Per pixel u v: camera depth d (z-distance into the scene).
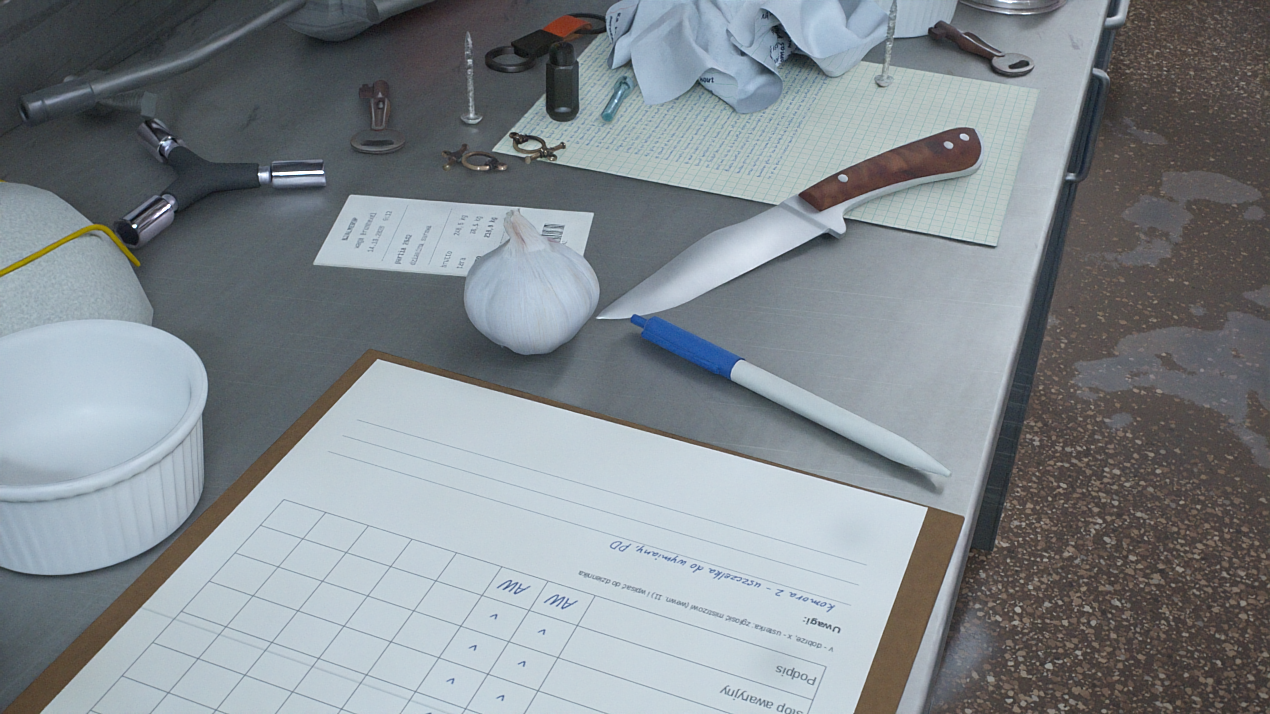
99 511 0.441
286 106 0.725
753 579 0.457
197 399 0.462
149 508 0.454
